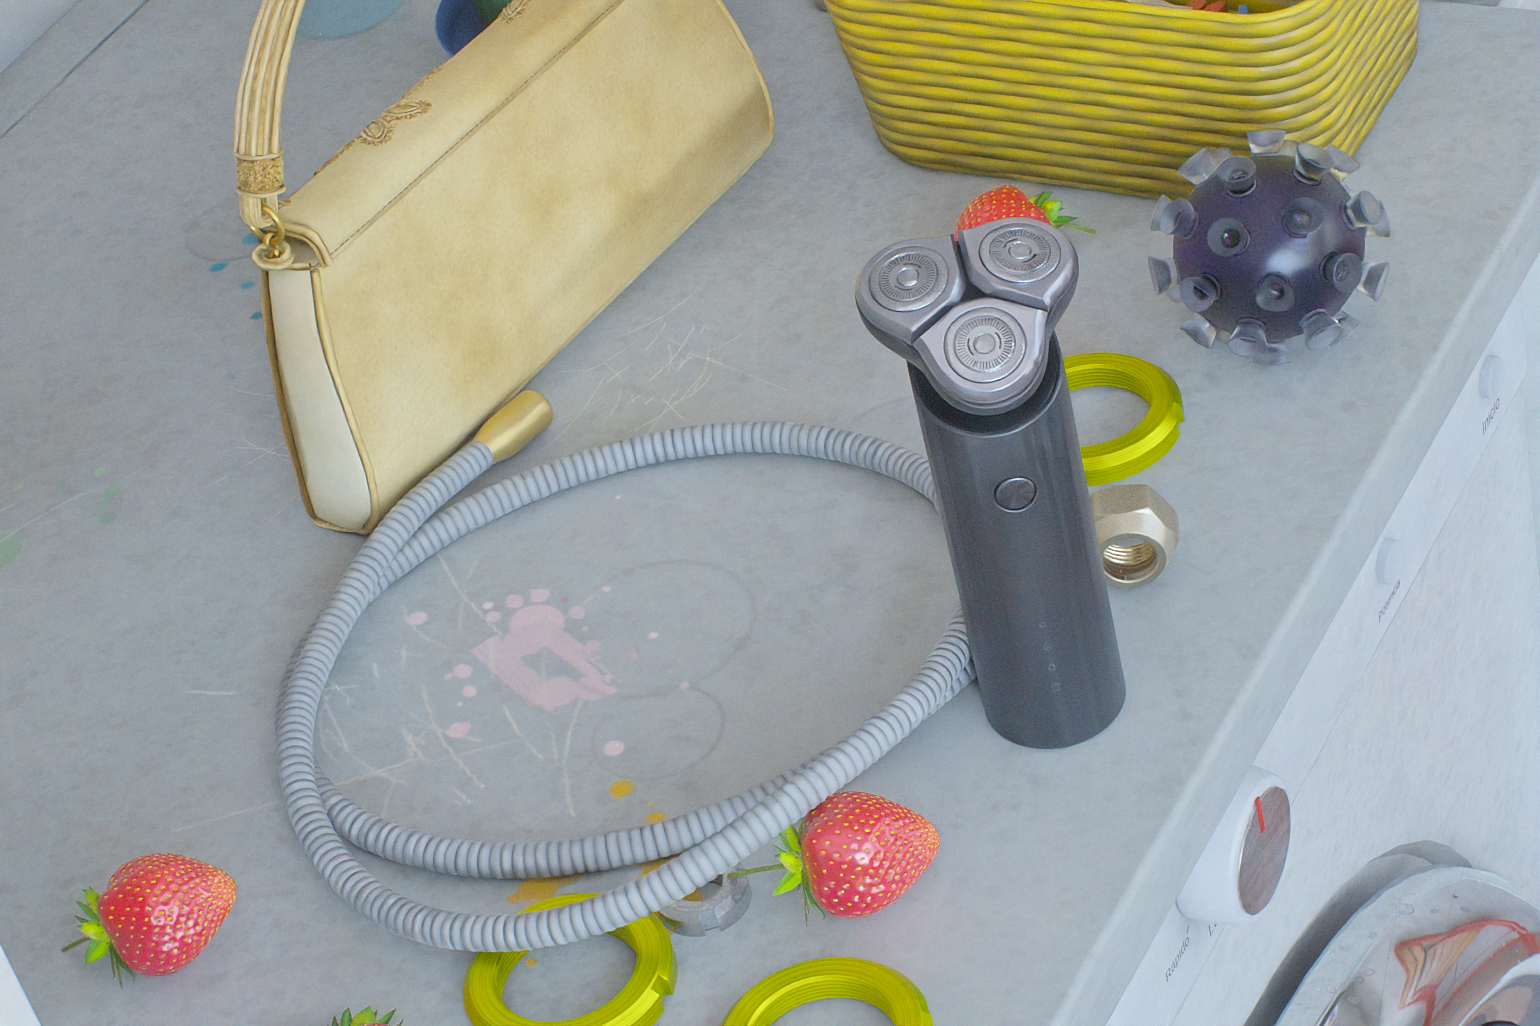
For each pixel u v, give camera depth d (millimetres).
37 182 1345
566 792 1023
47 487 1190
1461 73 1215
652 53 1181
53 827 1055
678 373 1170
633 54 1173
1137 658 1019
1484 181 1164
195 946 983
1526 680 1400
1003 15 1156
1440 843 1336
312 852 1002
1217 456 1082
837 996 938
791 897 972
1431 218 1154
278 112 1051
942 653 993
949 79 1190
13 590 1149
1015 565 950
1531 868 1452
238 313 1248
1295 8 1108
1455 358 1111
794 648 1052
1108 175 1189
